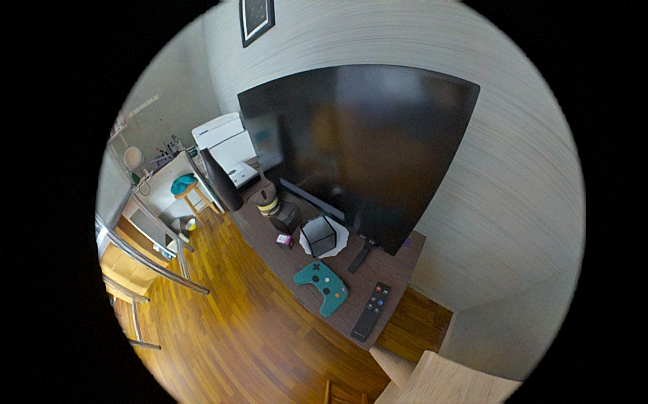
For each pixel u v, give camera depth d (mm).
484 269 380
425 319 668
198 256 903
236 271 862
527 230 206
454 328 563
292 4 139
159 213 794
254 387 390
